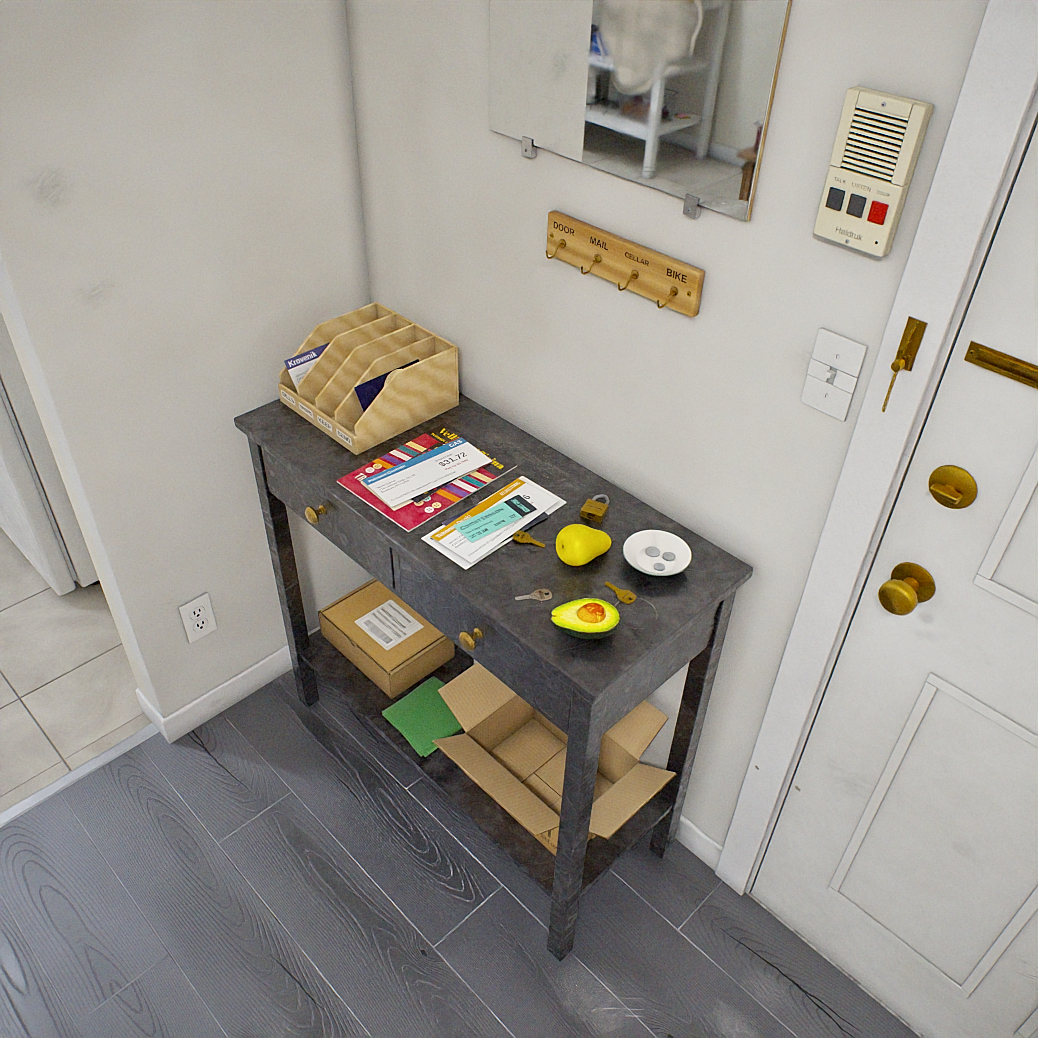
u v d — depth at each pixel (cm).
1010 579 119.0
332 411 175.5
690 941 186.6
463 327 179.0
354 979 179.2
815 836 170.4
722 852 191.9
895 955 168.8
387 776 214.5
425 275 180.5
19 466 224.2
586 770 142.3
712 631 154.3
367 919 188.4
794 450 134.5
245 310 178.1
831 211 111.8
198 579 202.5
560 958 181.7
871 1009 177.2
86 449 168.4
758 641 157.9
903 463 122.4
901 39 99.8
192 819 204.8
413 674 207.6
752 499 144.6
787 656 152.4
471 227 164.3
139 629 197.5
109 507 177.8
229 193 164.2
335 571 233.6
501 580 144.2
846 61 105.0
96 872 194.8
